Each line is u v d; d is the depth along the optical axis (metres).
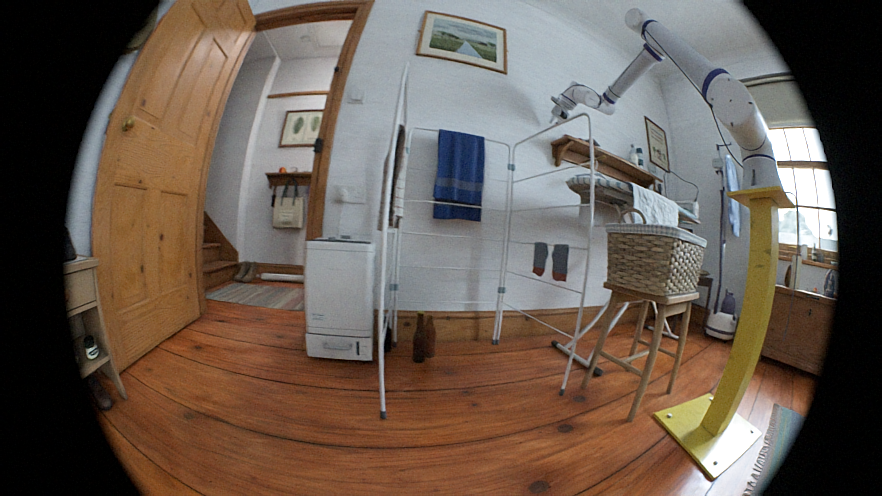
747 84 0.570
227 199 1.879
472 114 1.235
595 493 0.343
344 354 0.936
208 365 0.614
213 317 1.025
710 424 0.372
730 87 0.222
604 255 1.556
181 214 0.756
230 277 1.862
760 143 0.231
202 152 0.838
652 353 0.585
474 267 1.328
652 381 0.810
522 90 1.288
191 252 0.879
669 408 0.575
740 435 0.245
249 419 0.468
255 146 2.015
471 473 0.465
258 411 0.517
